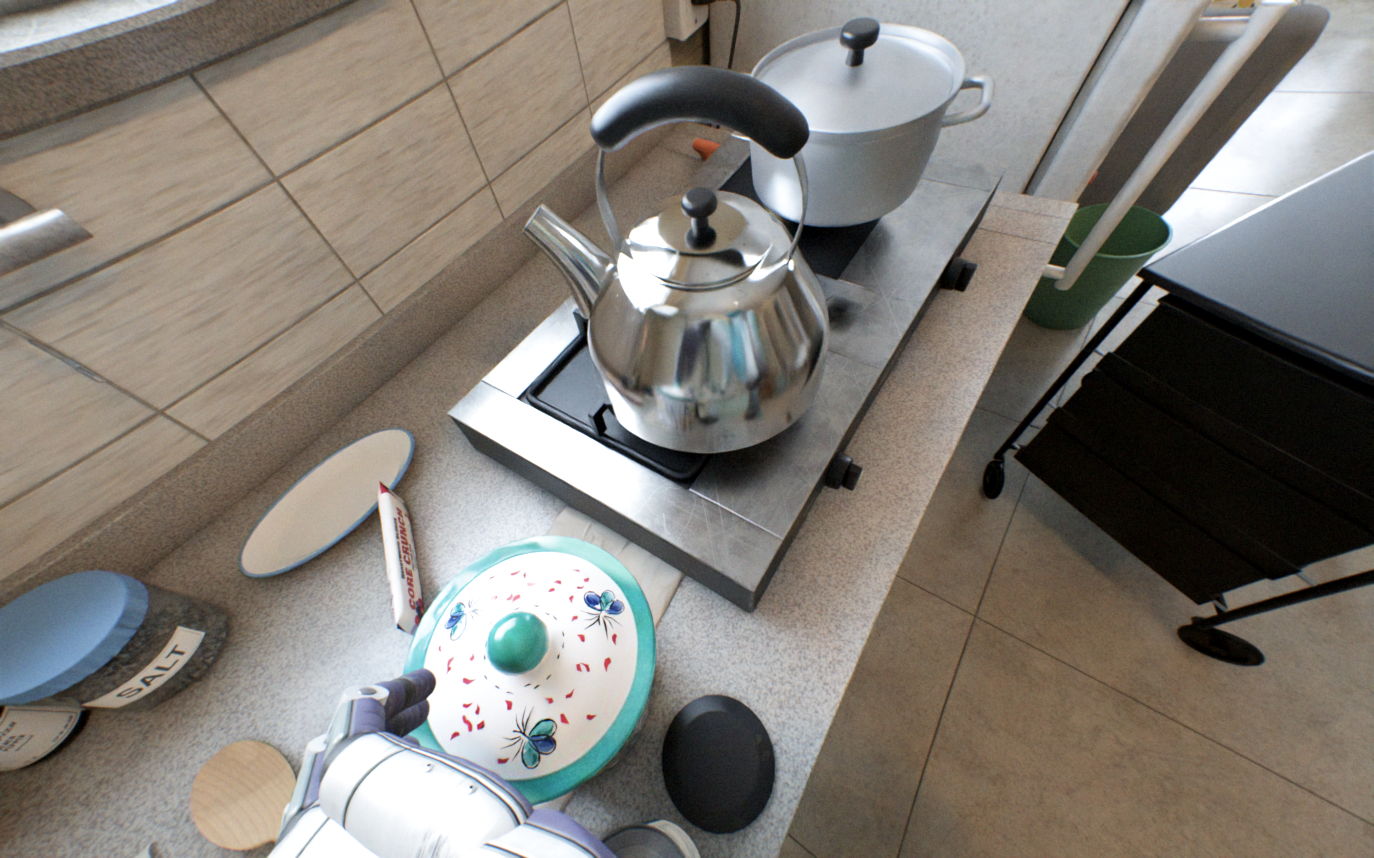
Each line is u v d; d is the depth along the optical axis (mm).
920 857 1061
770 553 407
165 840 420
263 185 490
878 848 1071
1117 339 1678
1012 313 618
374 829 143
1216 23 645
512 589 302
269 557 522
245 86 459
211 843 415
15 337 422
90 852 423
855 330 523
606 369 399
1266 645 1218
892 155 490
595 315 404
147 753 452
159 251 456
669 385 369
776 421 404
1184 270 901
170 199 449
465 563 510
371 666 467
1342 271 868
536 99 677
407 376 650
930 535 1390
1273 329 825
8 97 369
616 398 409
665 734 417
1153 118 1522
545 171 731
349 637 483
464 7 569
